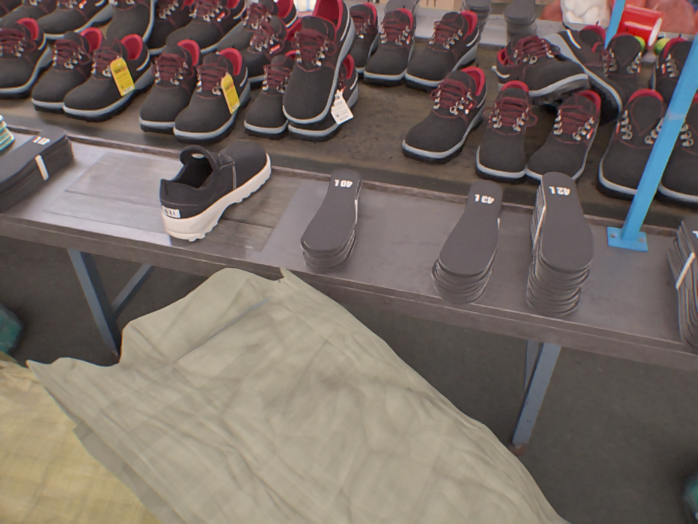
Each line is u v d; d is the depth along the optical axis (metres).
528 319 1.018
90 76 1.578
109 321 1.782
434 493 0.839
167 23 1.768
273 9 1.728
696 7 3.847
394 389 0.915
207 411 0.769
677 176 1.203
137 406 0.748
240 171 1.214
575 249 0.968
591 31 1.529
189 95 1.493
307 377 0.858
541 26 1.984
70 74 1.522
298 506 0.755
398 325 2.006
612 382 1.837
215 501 0.738
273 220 1.197
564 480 1.597
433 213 1.218
